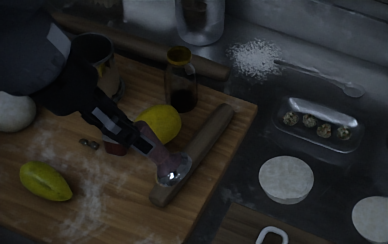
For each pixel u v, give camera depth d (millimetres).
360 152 1137
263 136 1150
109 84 1107
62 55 647
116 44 1253
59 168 1049
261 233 980
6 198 1007
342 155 1131
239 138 1112
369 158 1130
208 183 1045
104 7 1359
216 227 1022
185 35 1281
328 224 1037
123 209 1004
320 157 1126
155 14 1353
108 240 967
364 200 1053
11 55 604
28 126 1103
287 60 1282
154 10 1361
